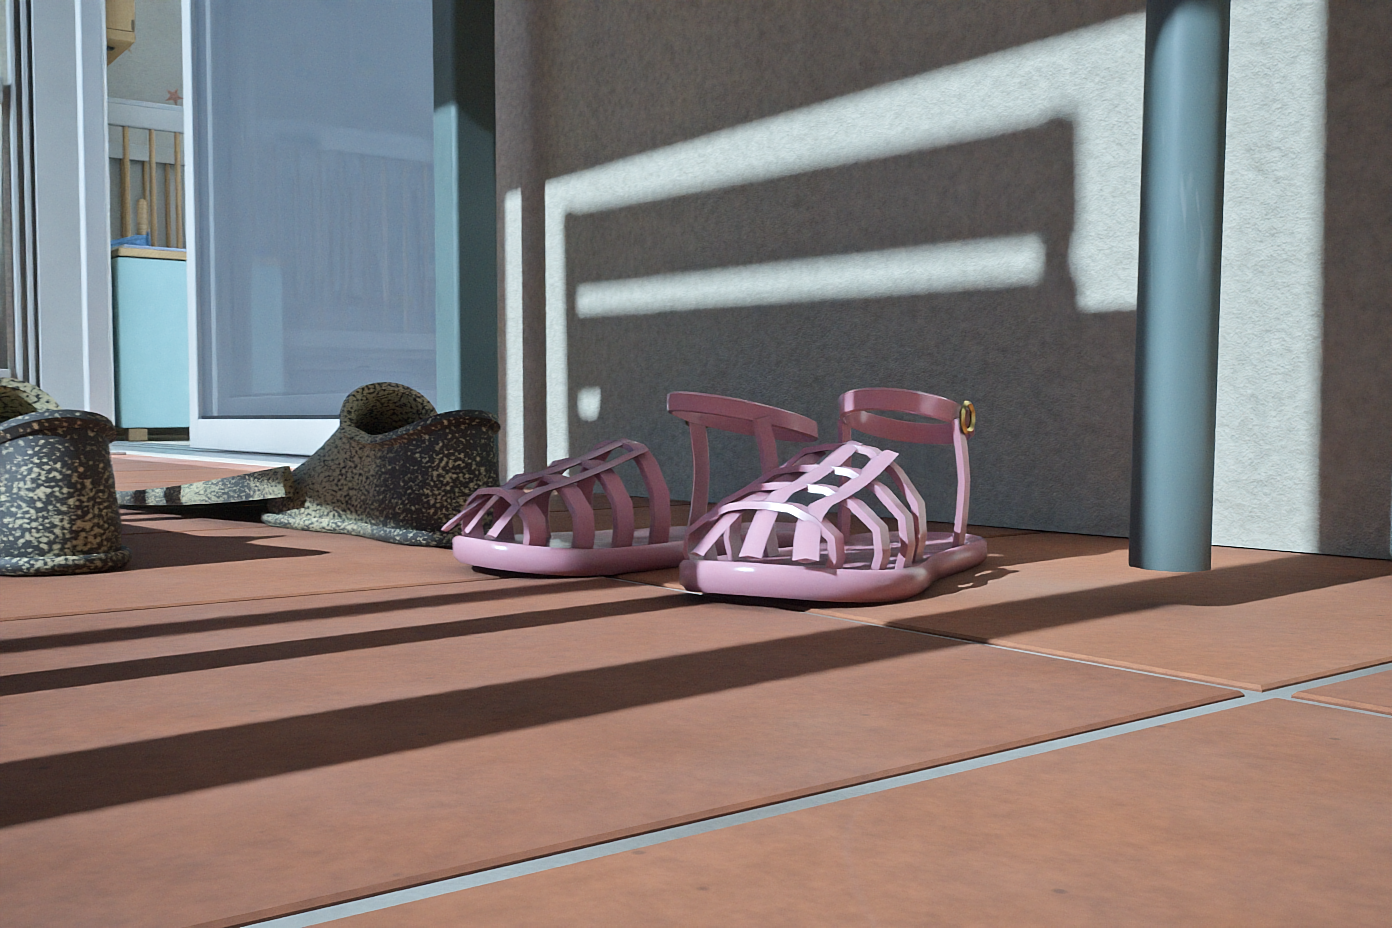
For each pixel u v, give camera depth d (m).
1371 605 0.367
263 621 0.345
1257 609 0.360
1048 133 0.598
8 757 0.208
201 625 0.339
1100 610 0.359
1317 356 0.501
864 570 0.366
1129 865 0.157
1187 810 0.178
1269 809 0.179
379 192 1.368
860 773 0.197
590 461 0.461
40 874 0.155
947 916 0.141
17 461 0.446
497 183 1.013
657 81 0.840
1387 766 0.200
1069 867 0.156
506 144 1.000
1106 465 0.578
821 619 0.345
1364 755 0.207
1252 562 0.475
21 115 2.678
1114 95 0.570
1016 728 0.225
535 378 0.975
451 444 0.542
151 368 2.918
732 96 0.780
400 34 1.316
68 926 0.139
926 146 0.658
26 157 2.669
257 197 1.668
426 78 1.272
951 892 0.148
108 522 0.460
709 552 0.402
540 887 0.150
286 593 0.399
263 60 1.636
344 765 0.202
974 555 0.454
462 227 0.914
